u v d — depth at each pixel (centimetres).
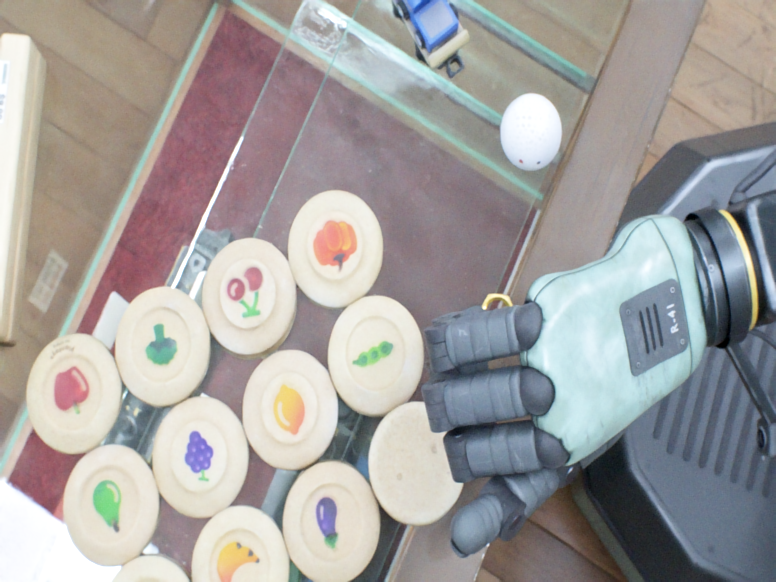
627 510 149.9
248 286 78.1
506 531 62.7
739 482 146.6
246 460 77.0
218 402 77.5
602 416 60.8
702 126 180.8
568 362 59.7
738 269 62.3
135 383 77.2
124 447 77.0
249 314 77.7
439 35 78.5
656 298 62.0
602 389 60.7
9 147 76.9
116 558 75.7
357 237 78.5
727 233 62.9
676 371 63.0
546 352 59.4
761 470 146.8
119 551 75.6
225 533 75.6
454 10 79.2
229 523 75.7
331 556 75.5
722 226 63.2
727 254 62.4
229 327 77.8
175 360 77.4
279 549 75.6
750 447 147.2
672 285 62.3
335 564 75.3
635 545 151.1
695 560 145.2
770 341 67.4
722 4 183.9
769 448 68.9
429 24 78.6
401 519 75.7
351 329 77.6
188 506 76.3
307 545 75.5
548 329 59.3
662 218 63.9
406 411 76.7
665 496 146.3
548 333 59.3
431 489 76.2
